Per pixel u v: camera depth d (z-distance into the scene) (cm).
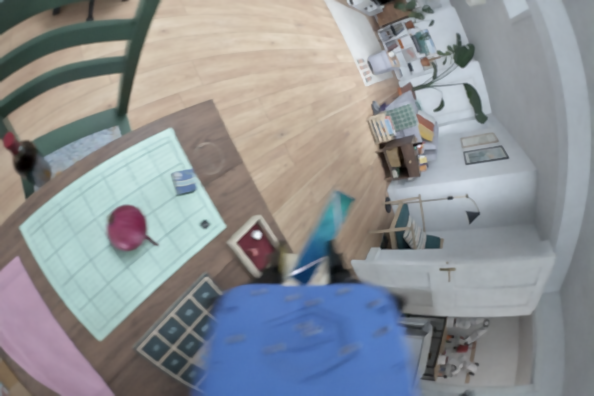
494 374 192.0
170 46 100.6
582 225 84.3
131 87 42.2
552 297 118.5
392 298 13.8
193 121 42.8
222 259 45.2
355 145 260.7
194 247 40.5
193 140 42.7
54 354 13.2
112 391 19.8
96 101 70.4
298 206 173.8
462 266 151.5
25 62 10.1
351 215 234.4
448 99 466.7
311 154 193.4
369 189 276.2
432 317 315.3
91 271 24.4
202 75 118.6
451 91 451.3
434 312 208.1
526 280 121.4
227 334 9.0
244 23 146.1
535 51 97.7
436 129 366.1
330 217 20.7
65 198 22.1
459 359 208.9
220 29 128.5
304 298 11.4
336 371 7.2
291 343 8.7
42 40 10.8
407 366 7.3
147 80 91.6
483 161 259.4
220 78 128.9
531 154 195.3
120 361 23.9
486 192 239.3
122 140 31.1
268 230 52.2
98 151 27.5
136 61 34.8
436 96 480.8
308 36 215.1
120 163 30.6
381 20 473.1
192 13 109.9
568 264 103.5
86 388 15.5
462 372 231.8
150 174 35.1
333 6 285.1
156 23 91.0
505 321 256.1
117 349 24.3
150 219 34.4
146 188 34.3
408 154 277.2
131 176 32.2
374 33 444.2
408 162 283.0
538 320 113.4
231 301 11.1
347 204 20.8
